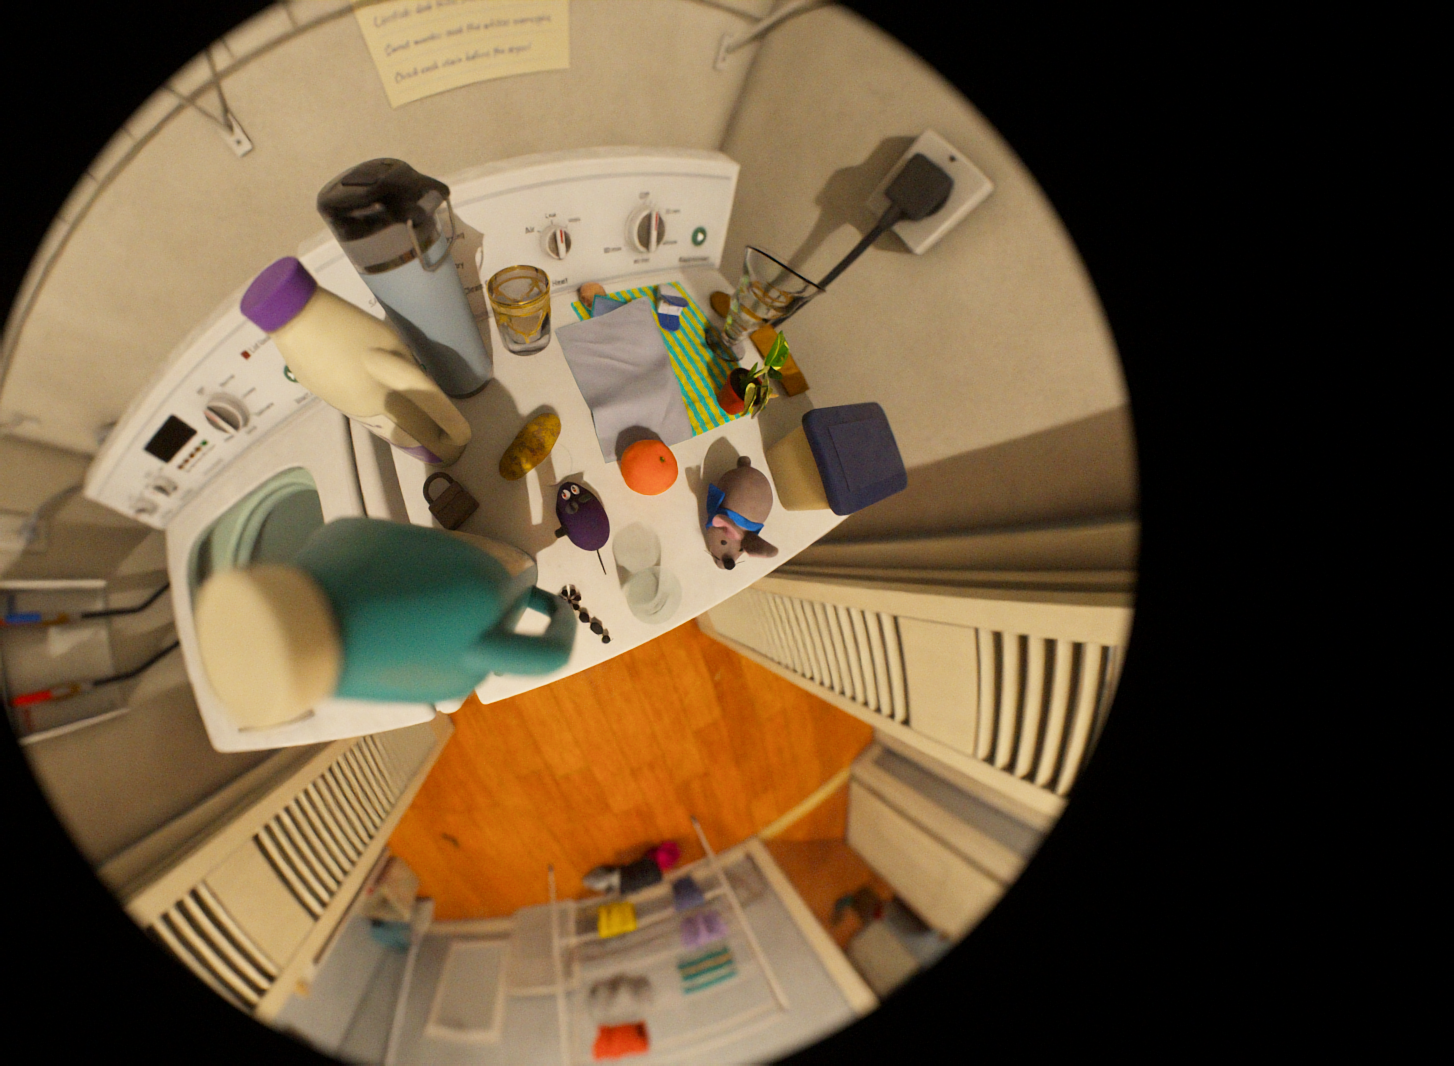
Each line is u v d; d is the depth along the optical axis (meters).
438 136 0.189
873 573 0.333
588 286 0.320
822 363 0.358
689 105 0.190
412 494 0.321
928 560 0.245
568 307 0.359
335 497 0.315
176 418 0.216
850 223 0.187
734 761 1.054
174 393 0.194
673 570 0.307
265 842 0.224
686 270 0.370
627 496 0.319
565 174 0.213
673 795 1.035
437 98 0.142
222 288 0.210
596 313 0.339
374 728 0.273
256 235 0.185
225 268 0.191
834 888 0.780
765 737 1.068
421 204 0.106
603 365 0.337
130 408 0.169
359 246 0.115
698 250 0.339
